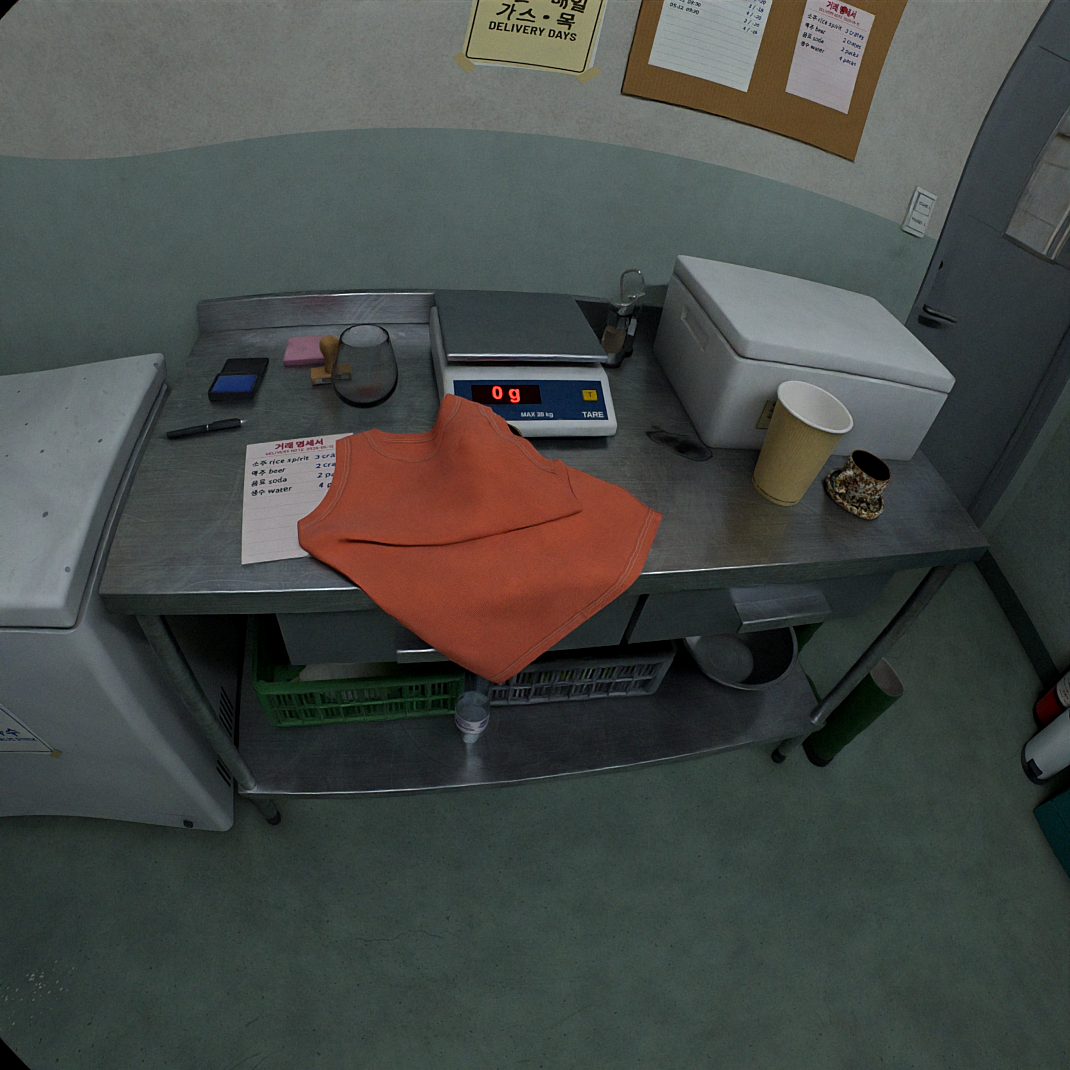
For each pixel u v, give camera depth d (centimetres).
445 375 82.3
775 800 141.7
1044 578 185.3
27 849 92.0
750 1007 101.1
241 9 59.2
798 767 149.3
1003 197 111.6
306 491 71.5
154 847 102.3
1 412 69.9
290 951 96.0
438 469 75.3
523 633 71.2
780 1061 91.3
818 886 124.9
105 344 90.9
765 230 107.3
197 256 86.4
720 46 77.1
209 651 113.9
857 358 83.6
